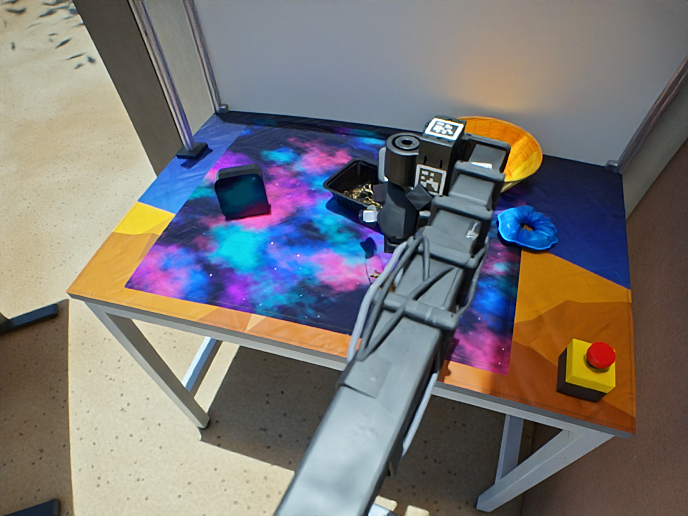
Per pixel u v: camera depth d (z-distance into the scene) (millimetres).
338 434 227
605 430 569
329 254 725
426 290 271
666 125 787
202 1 783
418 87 812
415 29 720
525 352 619
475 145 360
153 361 991
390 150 372
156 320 739
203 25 822
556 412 573
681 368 615
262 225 770
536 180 809
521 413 627
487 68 740
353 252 725
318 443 225
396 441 225
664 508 562
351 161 776
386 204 423
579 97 733
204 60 871
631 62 668
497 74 744
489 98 787
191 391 1218
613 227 740
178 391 1145
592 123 764
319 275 703
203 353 1265
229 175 699
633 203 945
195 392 1243
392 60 780
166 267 734
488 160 346
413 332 254
